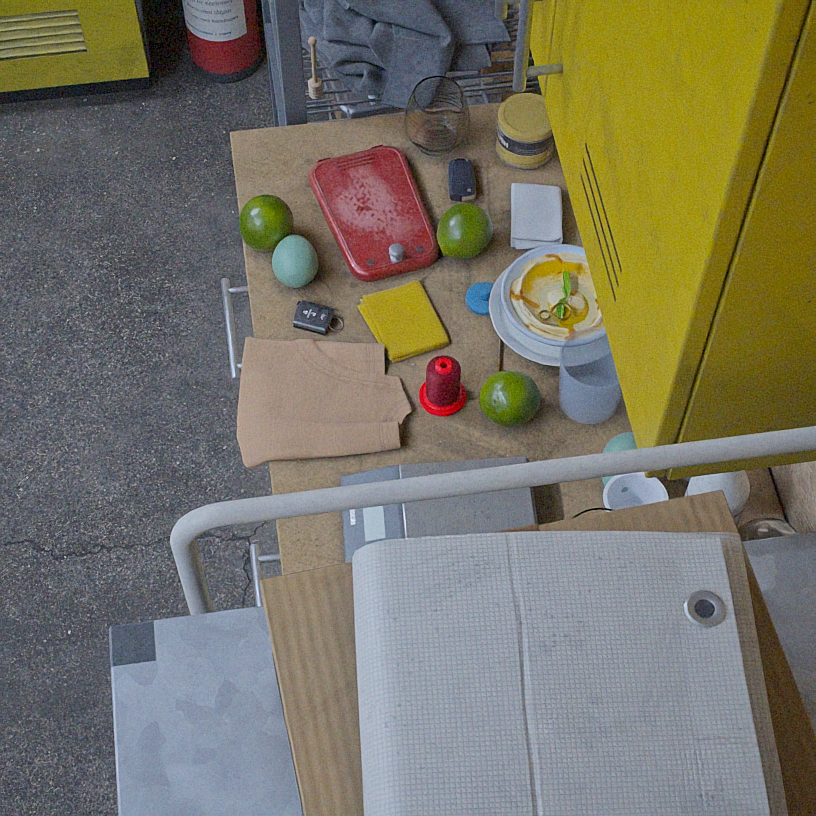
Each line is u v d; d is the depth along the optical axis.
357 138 2.115
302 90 2.095
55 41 3.154
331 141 2.112
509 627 0.755
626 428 1.869
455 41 2.237
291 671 0.784
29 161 3.264
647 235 1.145
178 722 0.915
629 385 1.266
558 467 0.967
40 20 3.111
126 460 2.876
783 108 0.879
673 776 0.716
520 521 1.753
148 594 2.730
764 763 0.721
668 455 0.973
